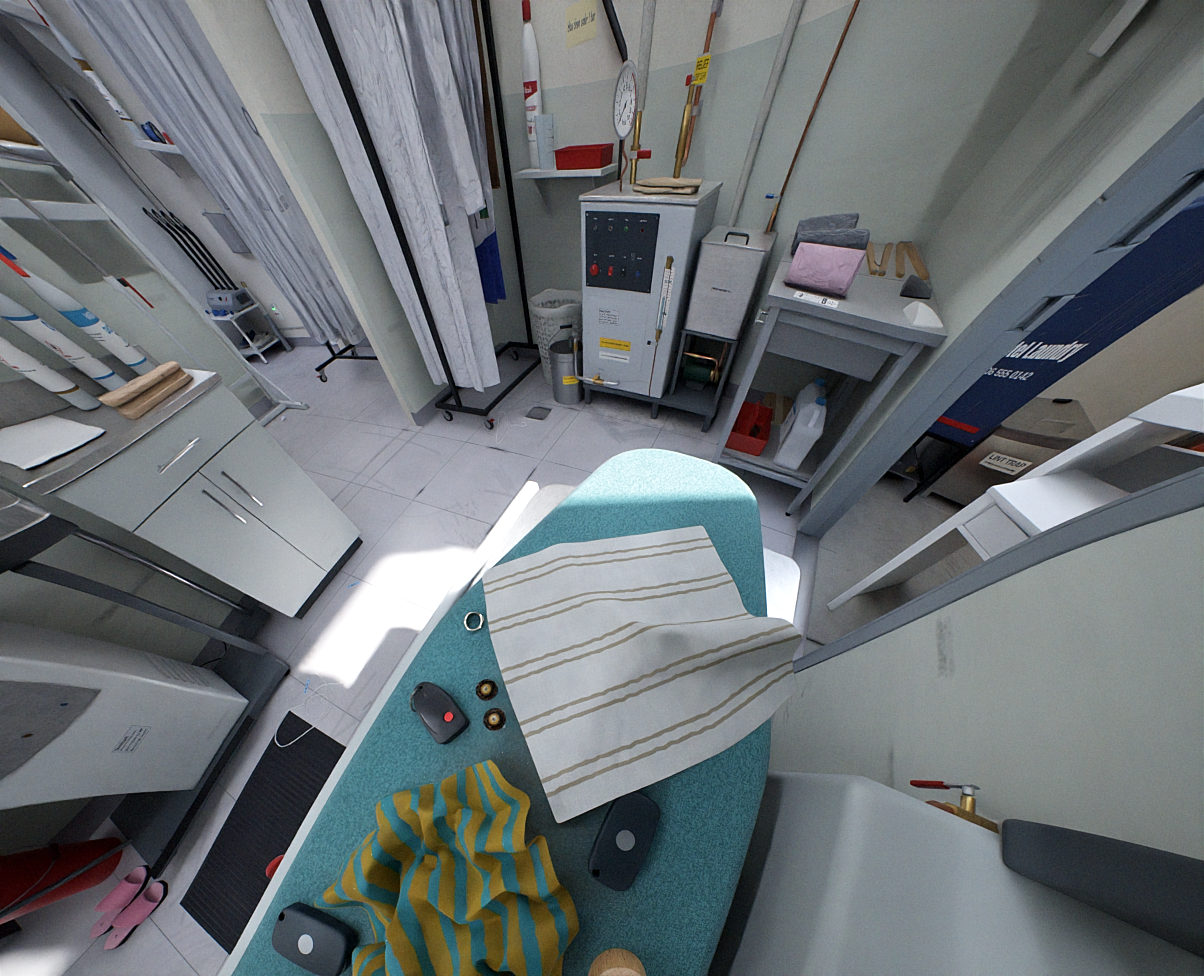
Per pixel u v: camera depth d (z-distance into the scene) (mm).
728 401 1919
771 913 241
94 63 1716
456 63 812
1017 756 329
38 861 873
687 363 1647
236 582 1044
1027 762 317
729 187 1089
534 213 1404
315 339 2741
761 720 258
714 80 943
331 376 2445
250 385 2120
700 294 1232
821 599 1319
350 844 237
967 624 463
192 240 2143
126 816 1022
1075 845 158
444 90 774
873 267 900
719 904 211
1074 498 604
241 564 1038
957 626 483
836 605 1248
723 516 346
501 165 1276
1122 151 543
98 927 922
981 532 683
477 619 311
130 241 1428
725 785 242
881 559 1388
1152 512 299
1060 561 350
